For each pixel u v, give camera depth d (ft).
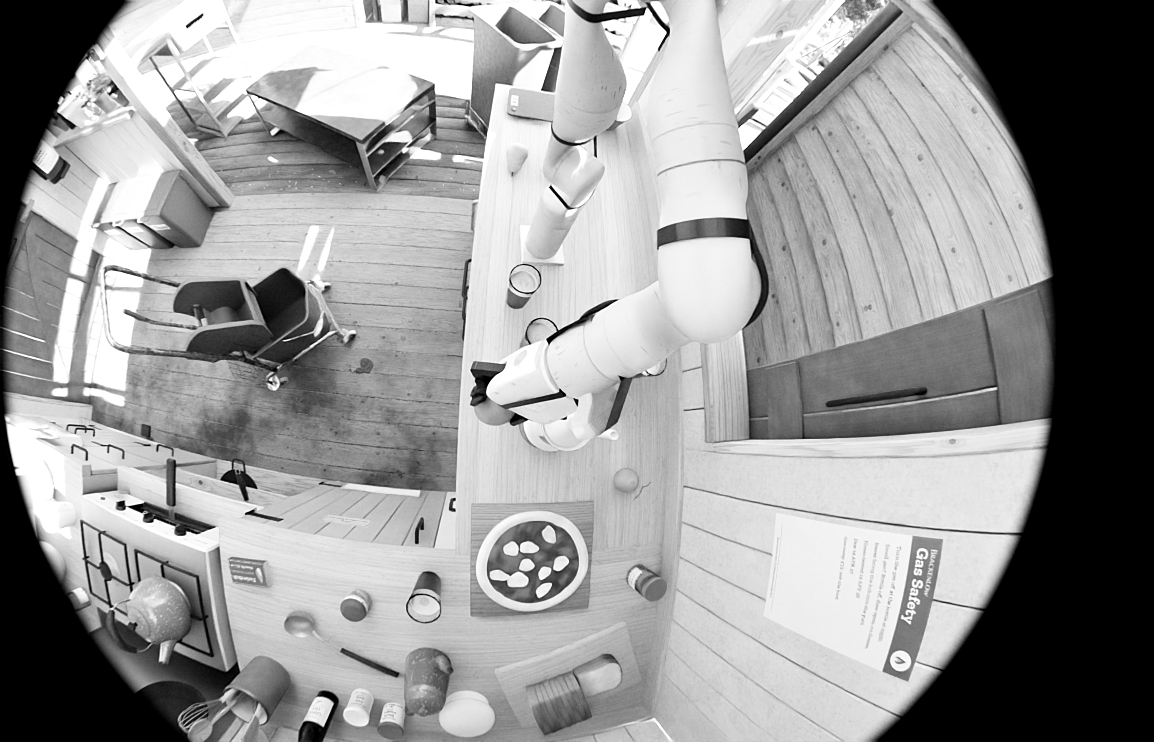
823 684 0.749
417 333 5.384
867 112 2.252
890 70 1.729
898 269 2.251
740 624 1.448
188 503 2.090
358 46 6.849
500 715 1.800
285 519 2.341
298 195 5.501
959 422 0.726
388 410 5.006
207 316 3.100
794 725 0.740
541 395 1.202
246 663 1.455
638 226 3.139
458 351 5.451
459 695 1.773
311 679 1.578
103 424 3.461
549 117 3.228
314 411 4.741
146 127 2.589
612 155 3.330
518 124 3.188
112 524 1.343
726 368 2.192
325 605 1.822
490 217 2.834
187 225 4.272
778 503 1.478
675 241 0.682
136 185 3.367
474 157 6.455
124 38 3.456
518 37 4.550
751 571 1.524
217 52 6.003
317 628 1.746
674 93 0.587
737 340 2.273
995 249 1.125
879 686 0.487
